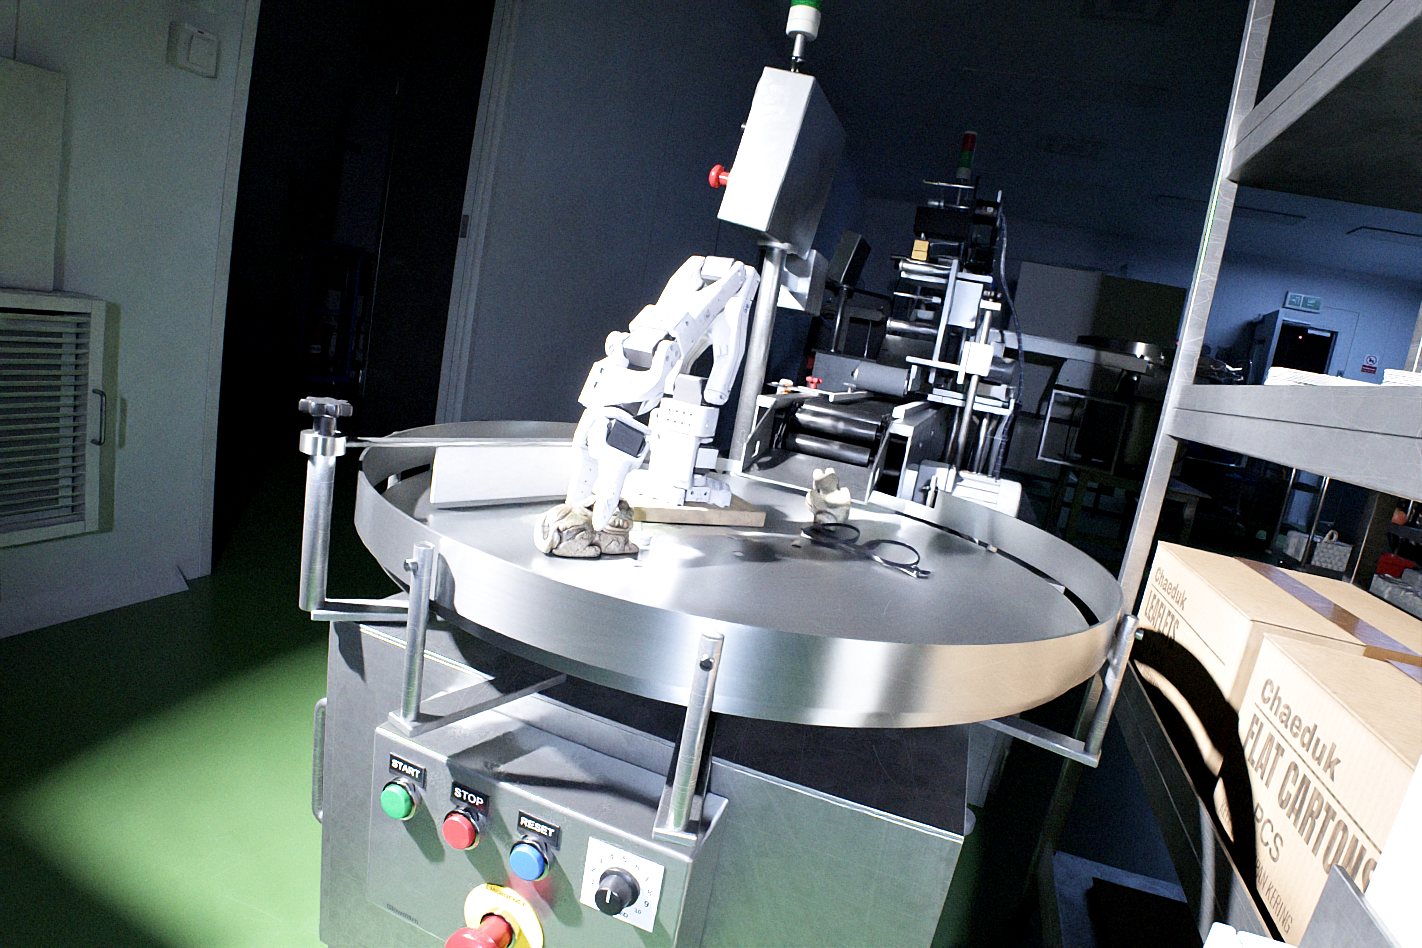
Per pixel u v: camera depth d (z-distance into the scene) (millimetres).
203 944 782
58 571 1408
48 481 1304
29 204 1181
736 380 5447
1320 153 724
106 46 1277
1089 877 985
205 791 1028
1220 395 741
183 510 1656
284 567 1894
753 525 788
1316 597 736
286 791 1070
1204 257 893
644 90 3255
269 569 1862
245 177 4354
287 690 1339
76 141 1272
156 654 1355
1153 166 5427
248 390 4354
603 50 2874
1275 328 6690
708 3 3637
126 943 758
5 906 762
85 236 1328
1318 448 499
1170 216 6680
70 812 923
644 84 3242
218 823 972
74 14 1214
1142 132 4803
